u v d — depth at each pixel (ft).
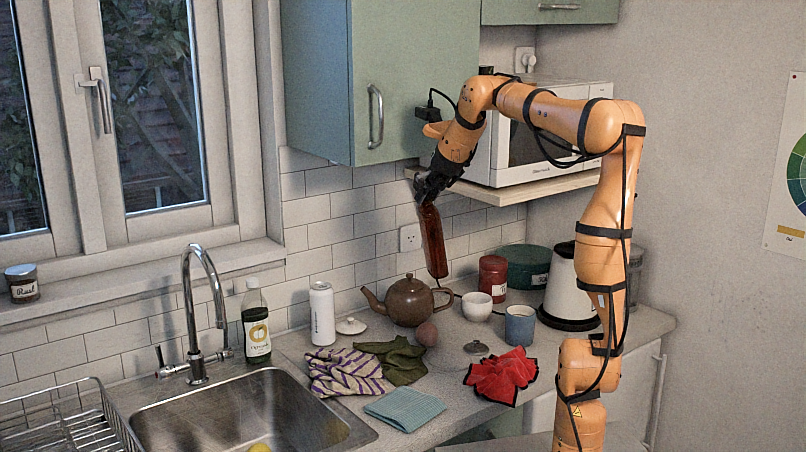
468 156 4.792
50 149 4.990
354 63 4.728
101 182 5.275
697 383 6.428
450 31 5.169
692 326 6.359
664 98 6.144
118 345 5.267
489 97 4.348
